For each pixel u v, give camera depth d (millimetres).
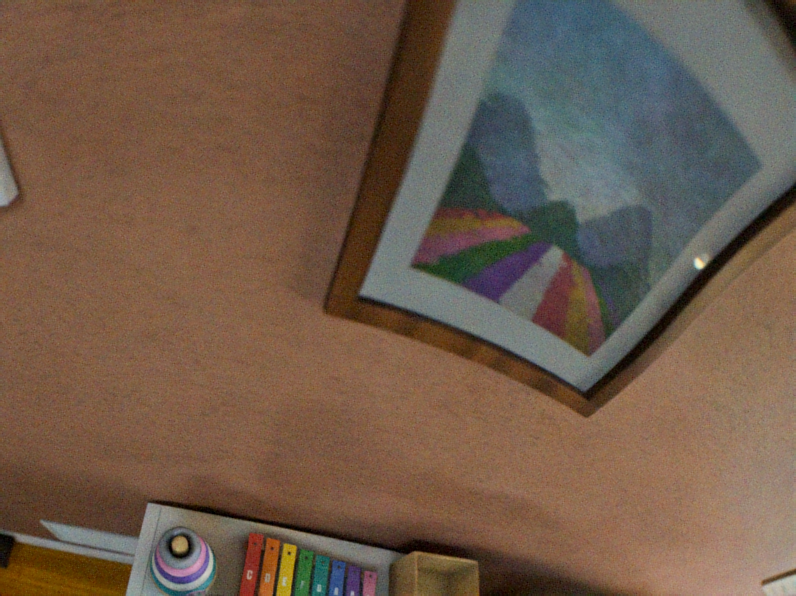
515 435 365
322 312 299
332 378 379
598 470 349
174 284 301
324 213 207
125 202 223
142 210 229
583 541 529
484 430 379
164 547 614
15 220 237
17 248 268
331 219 210
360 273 231
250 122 147
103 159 184
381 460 505
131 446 619
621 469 322
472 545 692
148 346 388
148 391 468
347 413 429
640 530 413
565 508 460
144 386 459
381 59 68
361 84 95
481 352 260
